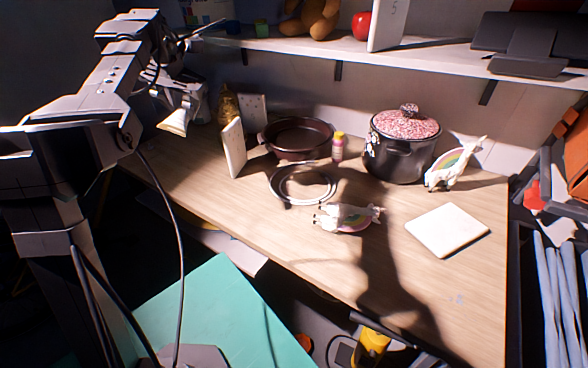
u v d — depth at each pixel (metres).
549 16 0.455
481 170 0.800
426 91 0.777
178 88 0.498
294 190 0.758
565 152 0.594
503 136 0.730
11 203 0.188
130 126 0.250
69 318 0.227
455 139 0.807
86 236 0.215
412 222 0.625
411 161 0.696
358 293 0.509
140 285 1.393
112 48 0.338
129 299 1.334
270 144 0.860
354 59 0.586
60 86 1.348
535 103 0.652
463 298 0.494
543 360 0.532
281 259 0.579
